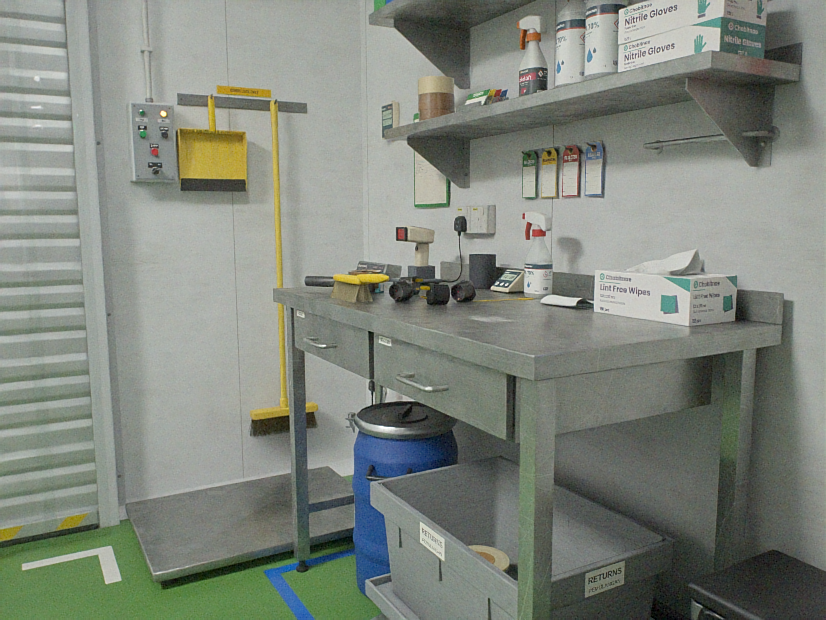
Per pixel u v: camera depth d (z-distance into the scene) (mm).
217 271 2692
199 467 2742
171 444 2680
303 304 1880
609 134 1720
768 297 1340
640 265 1469
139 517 2441
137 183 2517
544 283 1773
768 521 1417
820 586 1190
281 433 2799
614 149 1709
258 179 2729
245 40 2645
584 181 1807
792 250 1334
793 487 1365
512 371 1094
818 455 1317
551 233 1932
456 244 2352
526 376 1064
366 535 1989
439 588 1527
